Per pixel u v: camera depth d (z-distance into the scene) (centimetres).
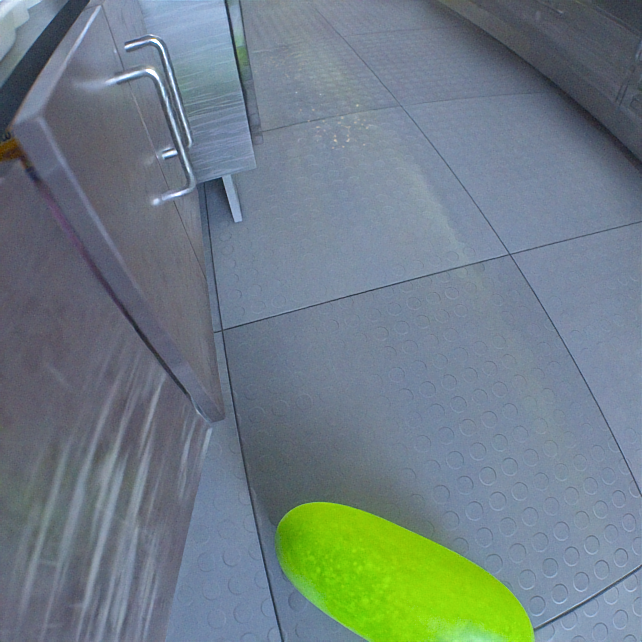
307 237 70.4
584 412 50.6
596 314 58.7
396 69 104.3
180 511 35.3
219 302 64.2
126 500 26.1
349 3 141.0
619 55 70.8
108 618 23.0
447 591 31.4
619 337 56.2
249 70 54.5
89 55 20.9
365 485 48.2
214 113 54.5
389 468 49.1
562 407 51.3
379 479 48.5
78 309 20.6
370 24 125.8
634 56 64.4
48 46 22.2
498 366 55.4
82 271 20.6
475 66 105.3
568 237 67.7
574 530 42.6
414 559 33.8
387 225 70.9
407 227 70.4
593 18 73.3
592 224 69.3
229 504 47.8
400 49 112.4
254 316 62.3
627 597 37.2
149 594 29.0
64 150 16.4
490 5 107.4
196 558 44.3
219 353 59.3
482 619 29.9
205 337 42.8
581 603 38.0
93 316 22.0
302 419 53.3
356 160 81.3
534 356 55.8
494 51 112.0
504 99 94.4
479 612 30.3
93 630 21.2
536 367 54.8
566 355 55.4
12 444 15.9
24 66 18.8
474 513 45.3
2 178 14.3
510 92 96.6
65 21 25.3
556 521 43.5
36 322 17.4
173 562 33.7
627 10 63.7
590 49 78.2
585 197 73.4
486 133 85.6
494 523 44.4
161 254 31.8
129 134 28.1
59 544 18.9
